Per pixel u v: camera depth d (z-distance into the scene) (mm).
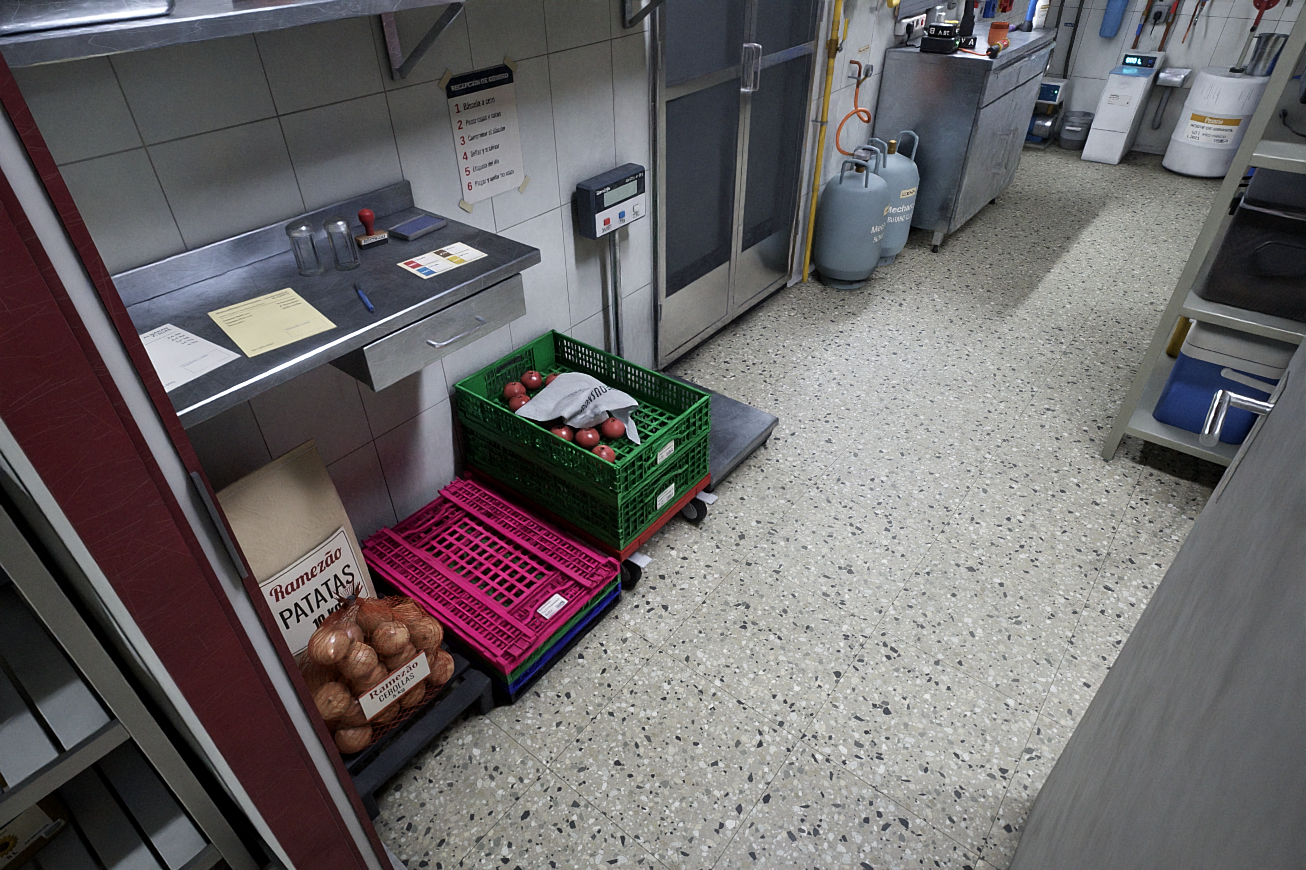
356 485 1961
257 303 1374
